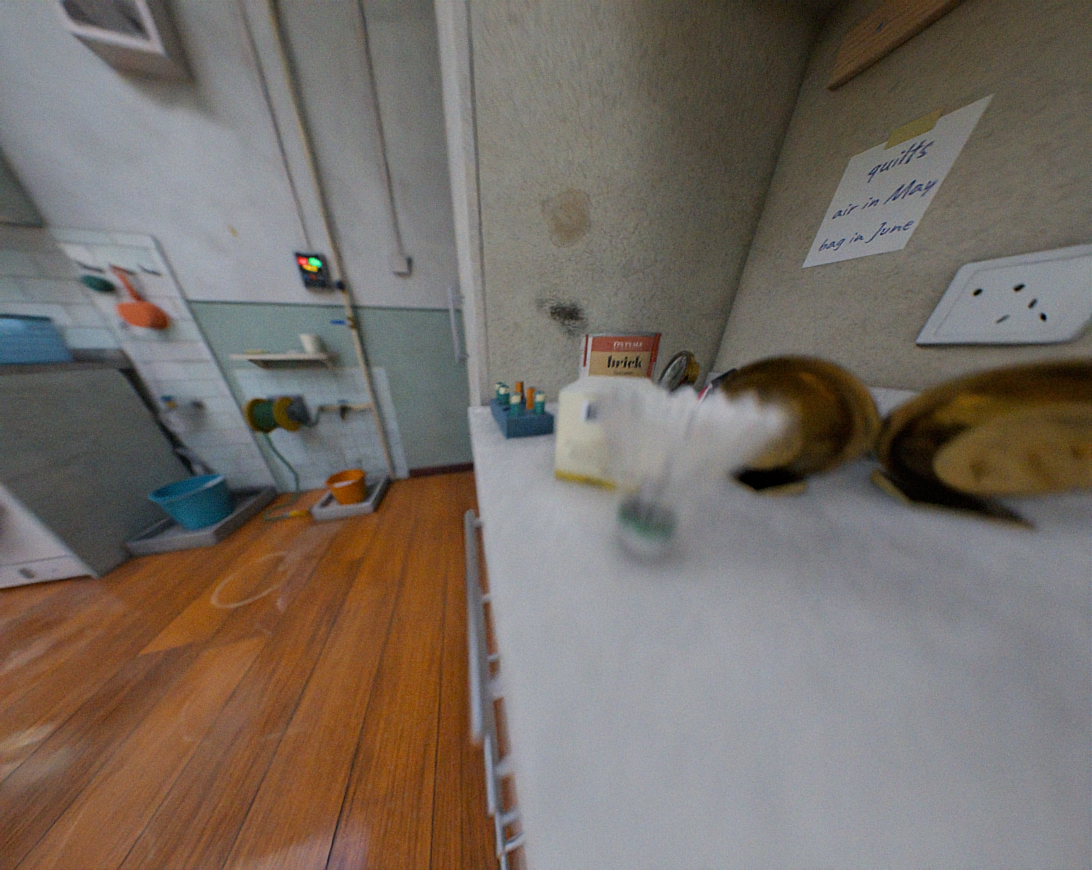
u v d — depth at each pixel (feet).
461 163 1.082
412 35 3.364
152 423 4.085
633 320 1.459
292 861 1.504
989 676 0.251
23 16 2.654
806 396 0.452
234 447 4.723
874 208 1.026
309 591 3.172
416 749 1.922
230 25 2.987
